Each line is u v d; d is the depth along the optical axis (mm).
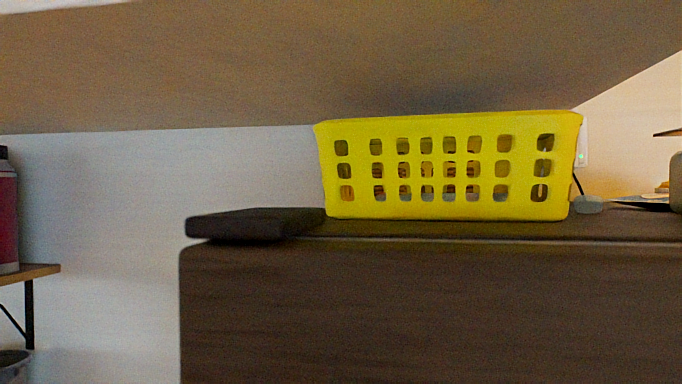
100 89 654
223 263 298
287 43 447
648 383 250
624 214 523
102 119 949
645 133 920
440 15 375
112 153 1163
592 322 255
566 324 257
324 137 467
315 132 480
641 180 923
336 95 710
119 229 1163
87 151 1177
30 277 1109
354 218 470
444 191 620
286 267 289
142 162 1146
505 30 413
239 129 1093
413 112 884
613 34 426
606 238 312
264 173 1083
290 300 289
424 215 450
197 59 501
